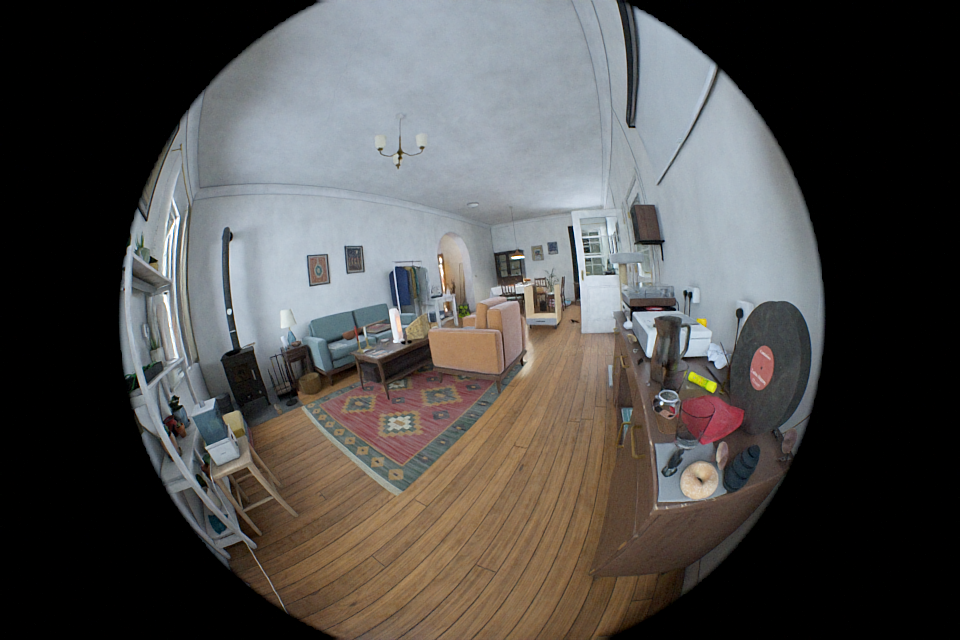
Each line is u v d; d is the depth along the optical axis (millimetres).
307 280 2836
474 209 5918
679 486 169
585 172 3422
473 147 2639
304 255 2753
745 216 254
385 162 2650
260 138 981
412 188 3870
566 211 6468
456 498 893
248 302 1975
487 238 8067
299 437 1310
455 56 888
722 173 295
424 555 525
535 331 4039
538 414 1587
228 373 1320
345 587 245
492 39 683
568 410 1553
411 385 2368
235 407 1511
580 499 738
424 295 4718
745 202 227
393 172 3037
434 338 2234
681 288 1033
